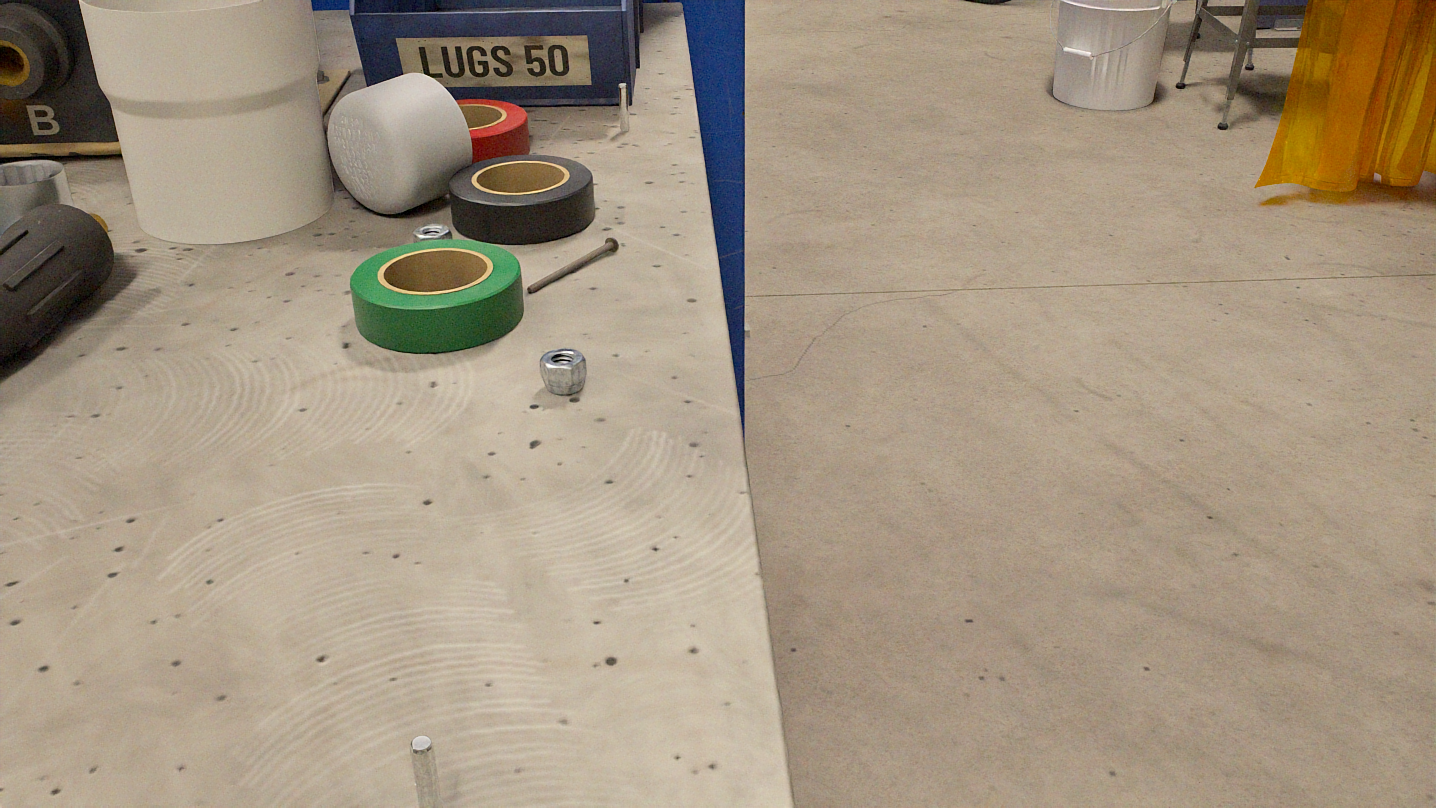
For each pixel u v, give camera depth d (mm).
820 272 2704
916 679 1647
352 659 346
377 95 587
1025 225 2908
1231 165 3222
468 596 368
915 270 2708
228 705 332
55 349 500
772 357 2387
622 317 519
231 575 378
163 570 380
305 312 526
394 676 340
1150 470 2052
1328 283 2633
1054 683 1638
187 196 575
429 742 284
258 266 565
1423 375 2305
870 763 1525
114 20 540
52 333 512
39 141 671
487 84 741
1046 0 4692
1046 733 1563
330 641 352
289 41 568
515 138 666
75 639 354
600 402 461
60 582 376
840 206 3016
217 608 365
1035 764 1521
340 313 525
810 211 2992
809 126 3511
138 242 589
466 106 694
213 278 555
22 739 322
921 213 2974
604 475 421
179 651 350
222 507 408
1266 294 2593
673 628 356
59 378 481
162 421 453
